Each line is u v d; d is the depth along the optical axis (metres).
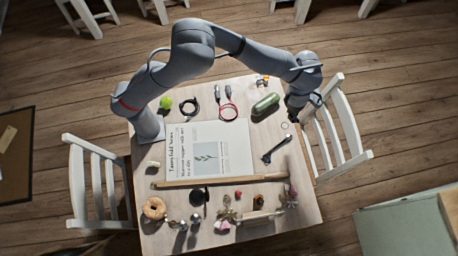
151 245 0.999
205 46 0.530
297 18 2.229
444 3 2.399
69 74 2.167
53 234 1.712
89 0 2.473
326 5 2.376
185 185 1.073
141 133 1.086
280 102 1.200
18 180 1.841
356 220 1.676
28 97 2.101
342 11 2.349
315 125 1.339
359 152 1.007
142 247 0.996
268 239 1.693
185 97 1.218
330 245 1.667
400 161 1.849
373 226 1.467
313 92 0.812
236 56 0.615
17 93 2.119
